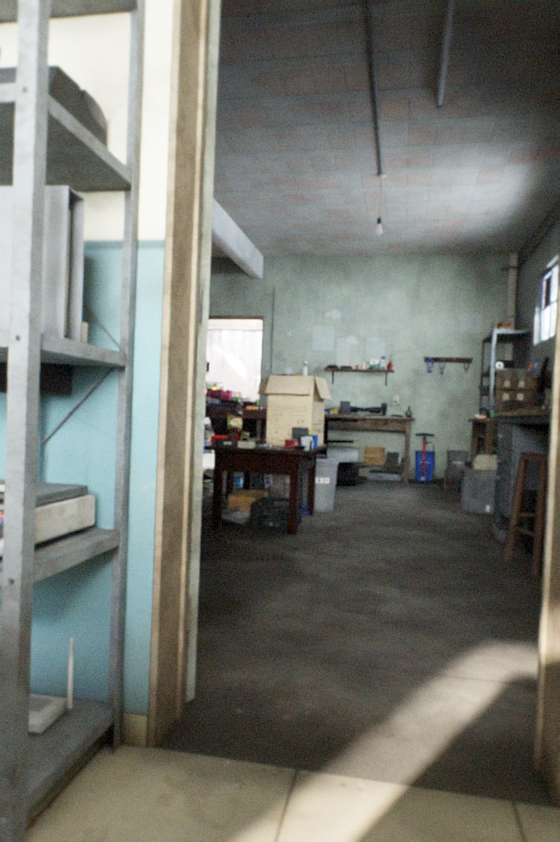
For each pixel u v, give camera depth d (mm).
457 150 4797
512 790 1295
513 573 3168
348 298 8068
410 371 7931
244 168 5315
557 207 5748
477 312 7764
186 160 1442
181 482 1502
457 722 1578
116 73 1394
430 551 3619
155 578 1396
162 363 1385
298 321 8198
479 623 2360
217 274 8400
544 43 3407
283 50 3569
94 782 1266
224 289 8384
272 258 8252
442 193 5717
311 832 1140
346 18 3260
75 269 1192
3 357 1240
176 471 1465
